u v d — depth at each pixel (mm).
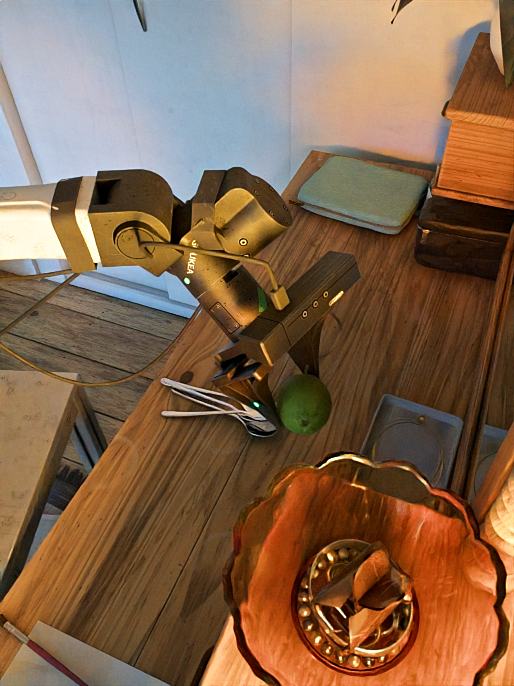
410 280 978
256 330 458
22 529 766
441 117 1169
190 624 619
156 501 718
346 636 333
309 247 1047
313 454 756
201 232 498
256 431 776
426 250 970
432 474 731
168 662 595
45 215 481
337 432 778
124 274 2009
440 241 948
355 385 831
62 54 1472
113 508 713
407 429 777
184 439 778
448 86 1122
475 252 939
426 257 980
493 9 1005
